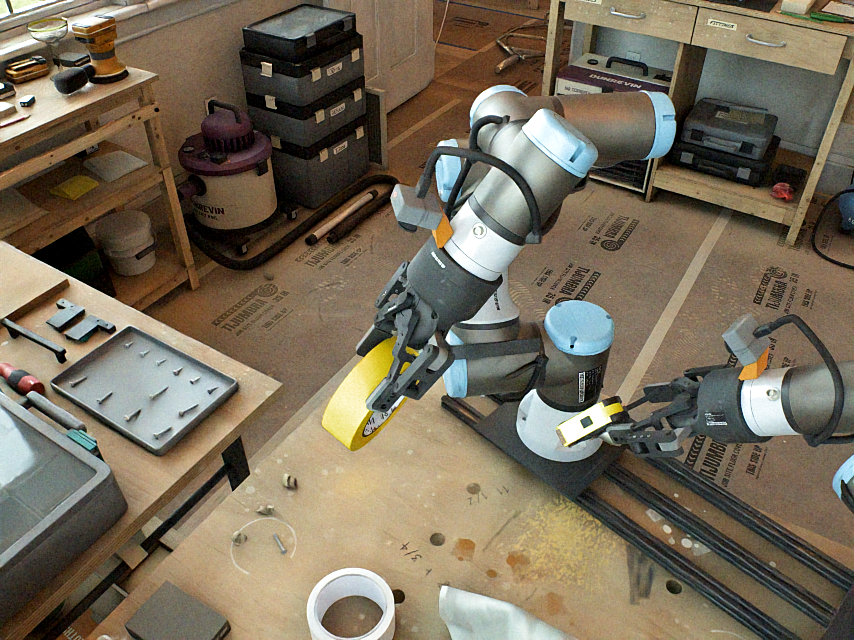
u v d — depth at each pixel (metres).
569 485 0.959
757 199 2.969
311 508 0.960
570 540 0.924
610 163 0.682
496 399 1.107
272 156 3.114
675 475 0.994
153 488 0.981
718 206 3.240
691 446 2.152
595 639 0.822
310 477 1.000
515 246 0.590
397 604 0.855
